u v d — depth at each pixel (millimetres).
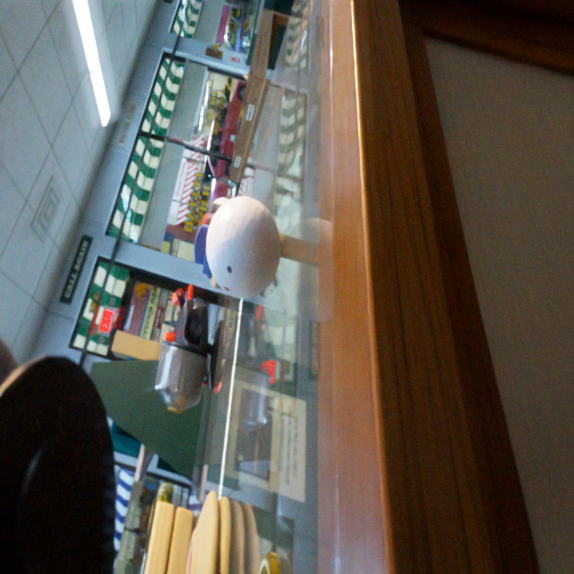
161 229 6154
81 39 4792
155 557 355
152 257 5802
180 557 358
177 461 1642
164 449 1656
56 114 4455
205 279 5742
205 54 8105
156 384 423
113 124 6830
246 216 180
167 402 412
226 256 174
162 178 6624
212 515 193
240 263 172
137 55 7657
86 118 5445
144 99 7307
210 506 199
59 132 4624
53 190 4704
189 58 8150
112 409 1702
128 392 1740
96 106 5775
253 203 188
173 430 1692
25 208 4108
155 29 8309
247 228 176
